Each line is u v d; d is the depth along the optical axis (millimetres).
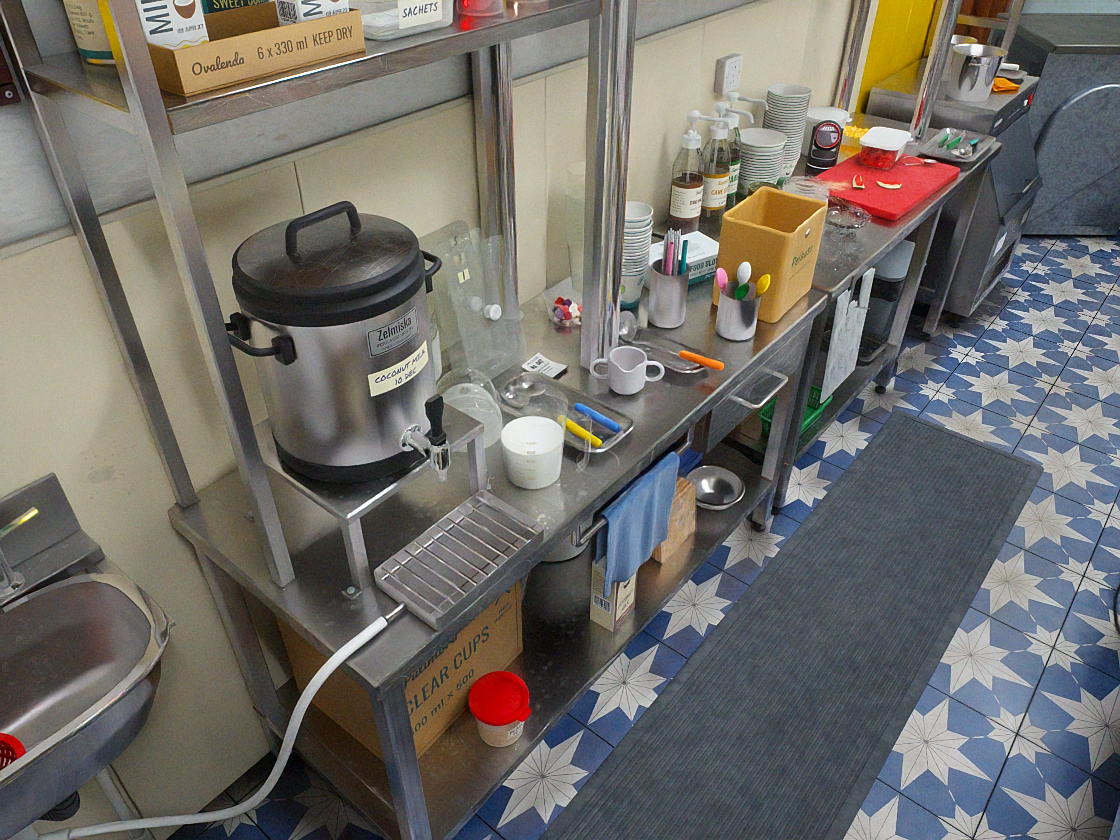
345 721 1602
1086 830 1678
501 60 1484
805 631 2064
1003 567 2240
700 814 1699
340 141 1328
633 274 1785
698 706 1898
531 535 1288
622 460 1437
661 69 1953
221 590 1428
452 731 1630
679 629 2074
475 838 1663
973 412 2792
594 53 1298
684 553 2008
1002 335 3182
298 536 1291
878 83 3001
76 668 1194
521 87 1608
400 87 1392
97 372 1167
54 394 1132
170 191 845
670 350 1671
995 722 1872
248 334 1077
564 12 1194
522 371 1654
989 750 1816
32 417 1121
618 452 1454
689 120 1995
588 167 1413
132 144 1090
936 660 1999
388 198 1457
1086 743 1830
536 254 1855
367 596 1196
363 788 1538
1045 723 1869
